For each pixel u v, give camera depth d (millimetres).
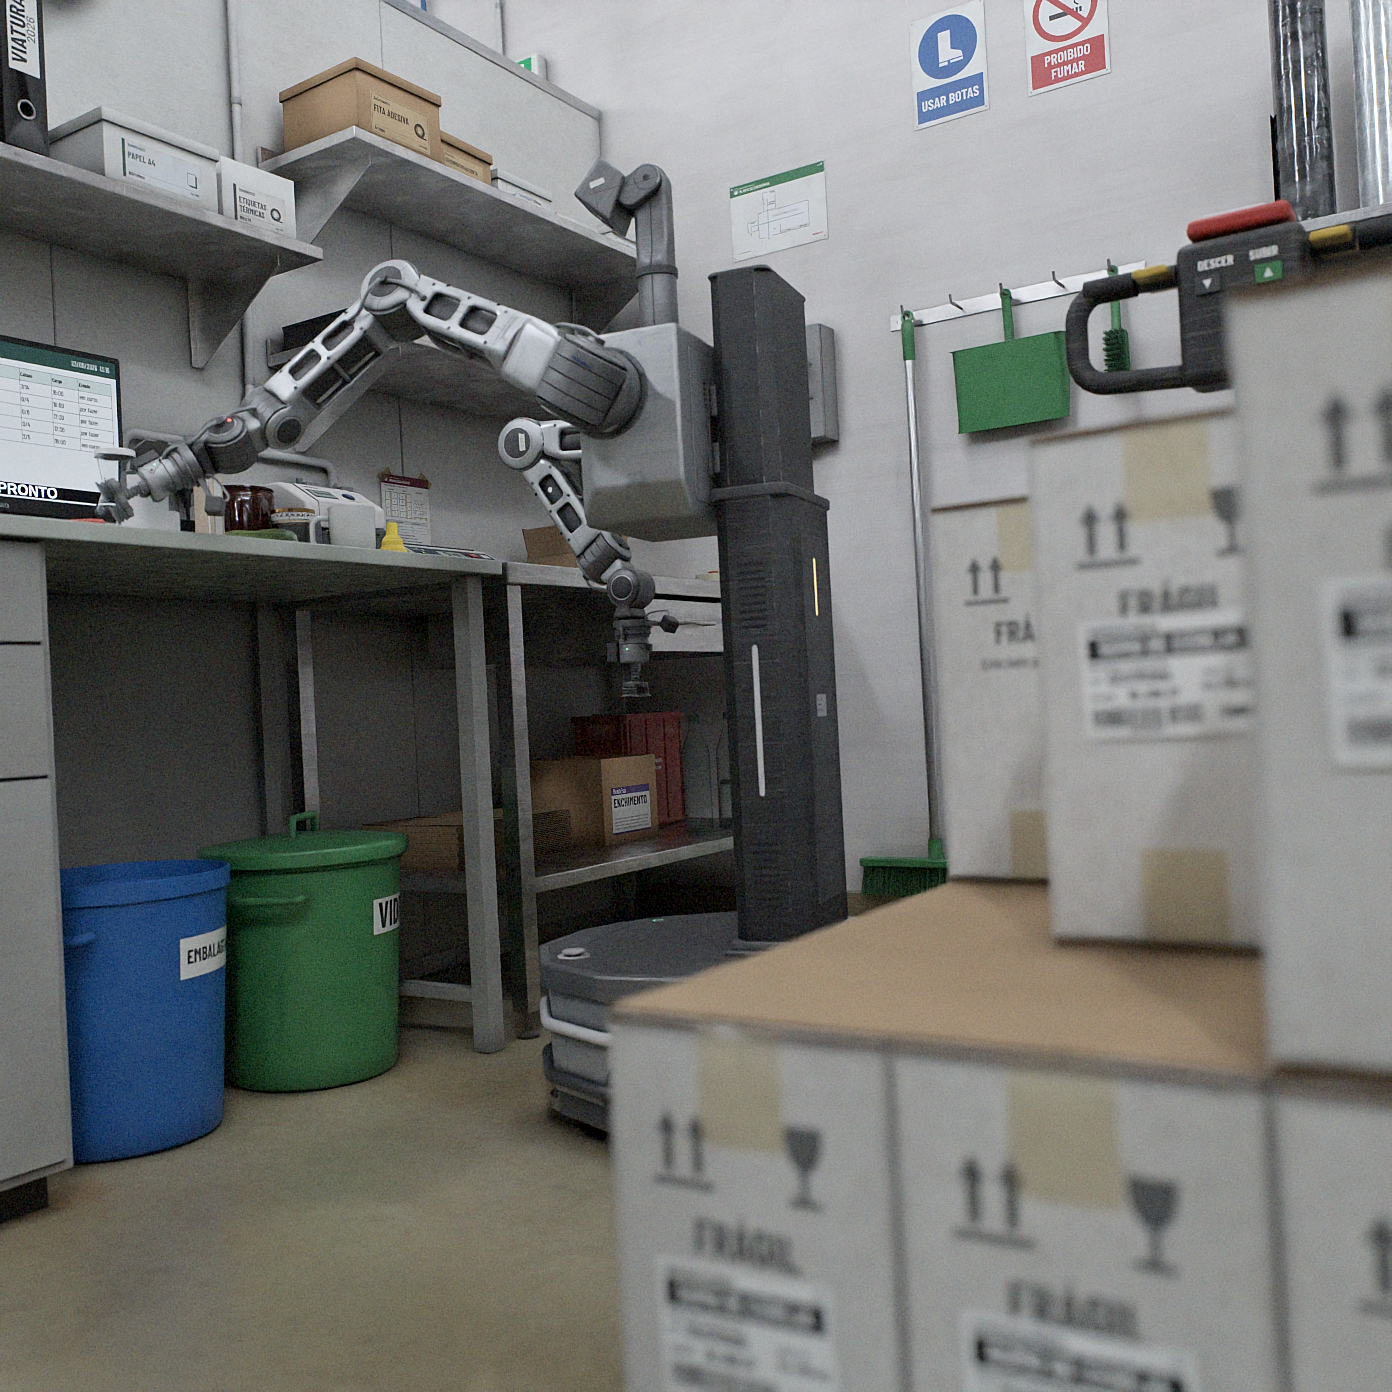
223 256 2625
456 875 2677
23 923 1716
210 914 2043
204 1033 2029
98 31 2623
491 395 3288
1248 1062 550
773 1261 656
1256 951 756
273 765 2792
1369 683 507
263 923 2237
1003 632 1076
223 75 2869
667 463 1893
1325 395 515
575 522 2393
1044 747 819
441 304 1947
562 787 3166
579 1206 1671
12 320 2447
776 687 1887
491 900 2470
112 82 2644
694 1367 681
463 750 2470
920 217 3460
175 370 2732
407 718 3230
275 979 2240
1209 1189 544
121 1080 1935
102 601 2505
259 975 2245
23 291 2468
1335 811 516
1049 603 815
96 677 2487
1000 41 3335
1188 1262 549
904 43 3475
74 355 2381
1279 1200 530
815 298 3630
